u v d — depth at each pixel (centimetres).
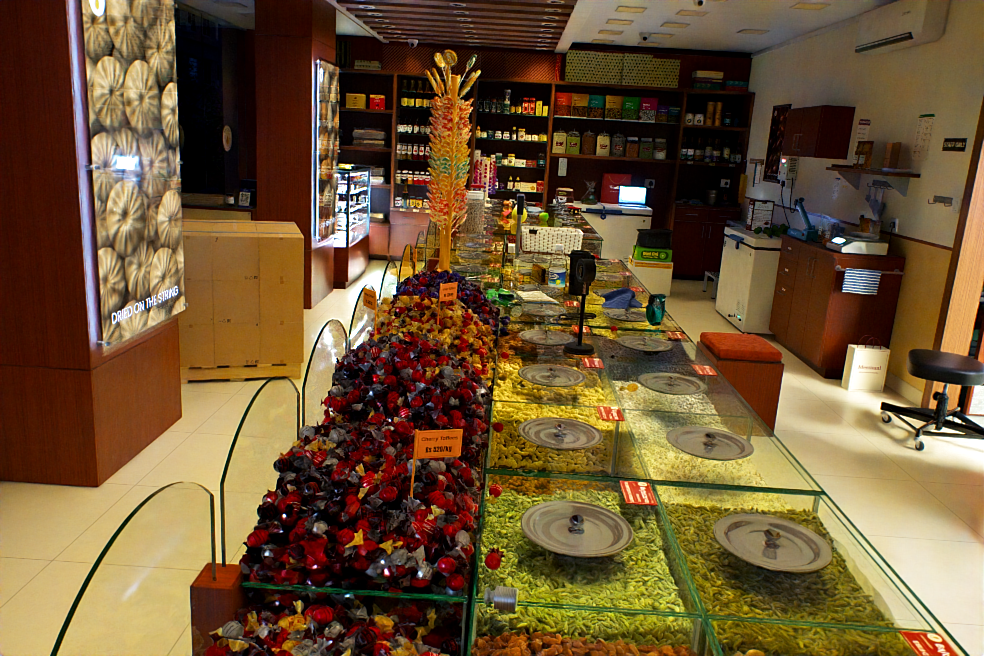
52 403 317.0
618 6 656.6
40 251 302.2
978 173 454.7
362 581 109.9
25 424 319.5
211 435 386.9
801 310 586.6
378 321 202.6
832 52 678.4
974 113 462.6
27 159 294.0
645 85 911.1
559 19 665.4
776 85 819.7
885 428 456.5
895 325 538.9
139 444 360.2
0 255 303.1
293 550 110.2
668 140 935.8
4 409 318.3
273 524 112.4
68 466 323.4
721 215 907.9
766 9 631.2
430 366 163.0
